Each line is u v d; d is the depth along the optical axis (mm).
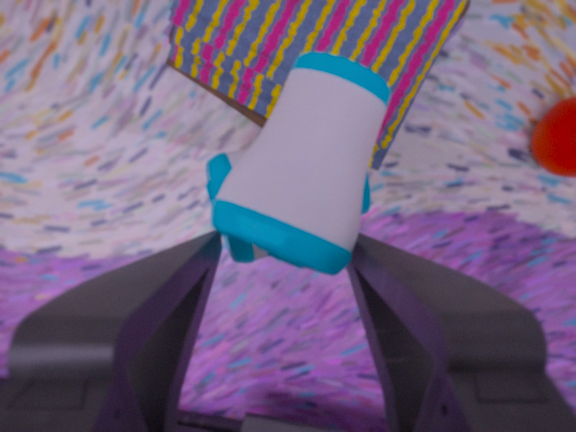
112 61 269
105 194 282
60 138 275
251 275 296
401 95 242
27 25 263
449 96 283
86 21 265
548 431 62
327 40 236
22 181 278
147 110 275
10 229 283
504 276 305
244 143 281
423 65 240
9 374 69
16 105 270
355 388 314
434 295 82
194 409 310
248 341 304
